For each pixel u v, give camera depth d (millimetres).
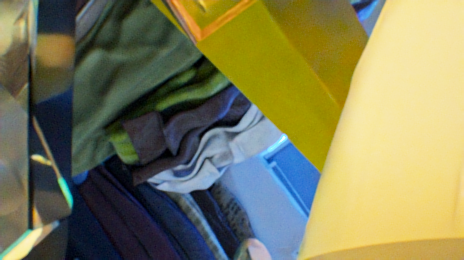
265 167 3143
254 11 990
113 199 2535
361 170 69
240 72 1069
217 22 347
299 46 985
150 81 1828
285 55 997
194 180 2268
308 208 3246
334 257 58
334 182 71
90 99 1868
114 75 1798
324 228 68
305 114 1031
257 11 986
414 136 67
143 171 2028
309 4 1019
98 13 1785
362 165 69
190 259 2651
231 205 2794
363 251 57
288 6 998
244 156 2250
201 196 2729
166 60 1788
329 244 66
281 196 3130
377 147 69
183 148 2037
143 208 2537
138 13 1681
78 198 2409
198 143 2234
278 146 3270
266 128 2225
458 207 60
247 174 3137
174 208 2613
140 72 1753
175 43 1679
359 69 83
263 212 3119
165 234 2532
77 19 1822
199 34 348
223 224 2718
